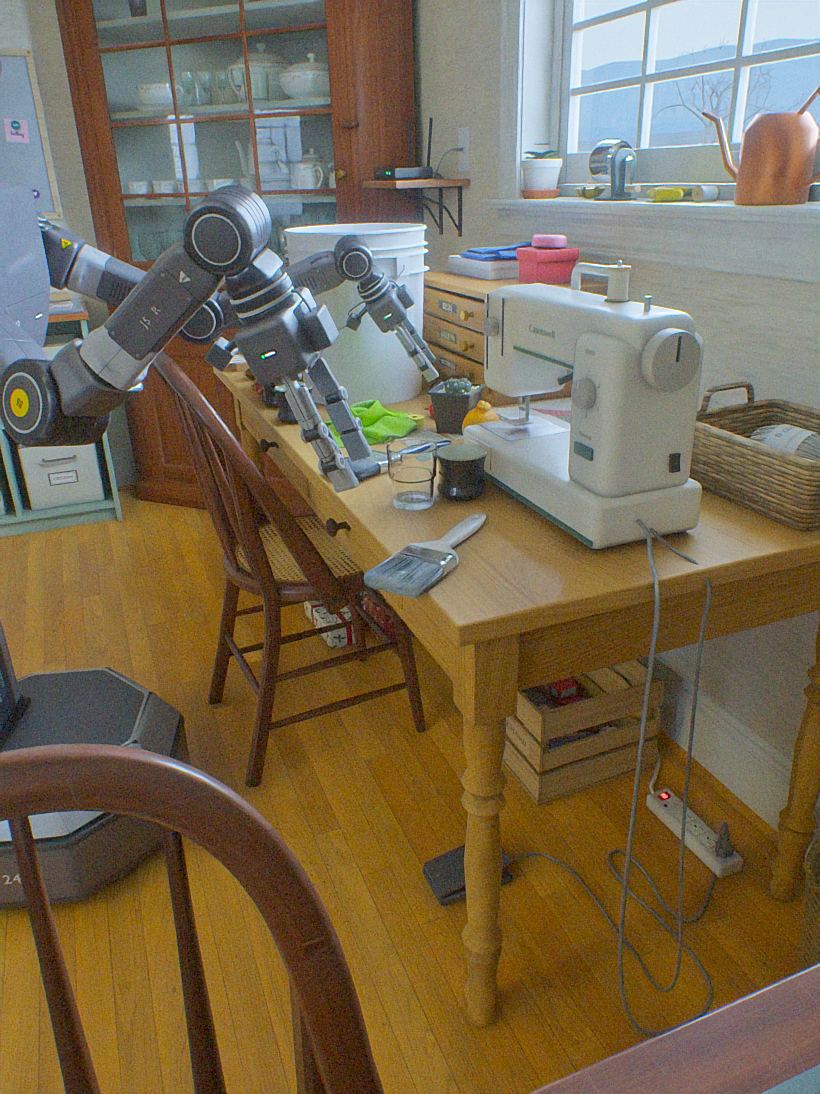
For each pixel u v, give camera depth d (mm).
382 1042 1264
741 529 1121
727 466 1194
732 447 1173
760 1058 460
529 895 1512
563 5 1935
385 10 2392
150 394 3236
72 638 2419
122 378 868
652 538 1103
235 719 2032
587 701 1671
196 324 1527
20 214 1286
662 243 1626
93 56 2772
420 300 1780
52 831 1419
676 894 1504
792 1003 490
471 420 1464
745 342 1485
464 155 2342
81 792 480
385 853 1616
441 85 2409
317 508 1619
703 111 1492
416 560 1018
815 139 1322
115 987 1364
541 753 1669
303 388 839
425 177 2377
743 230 1423
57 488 3165
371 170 2547
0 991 1363
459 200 2421
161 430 3293
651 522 1068
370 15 2382
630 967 1369
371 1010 1313
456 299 1805
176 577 2772
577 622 1052
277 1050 1257
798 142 1306
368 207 2596
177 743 1665
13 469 3112
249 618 2498
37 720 1615
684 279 1604
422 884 1542
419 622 1164
